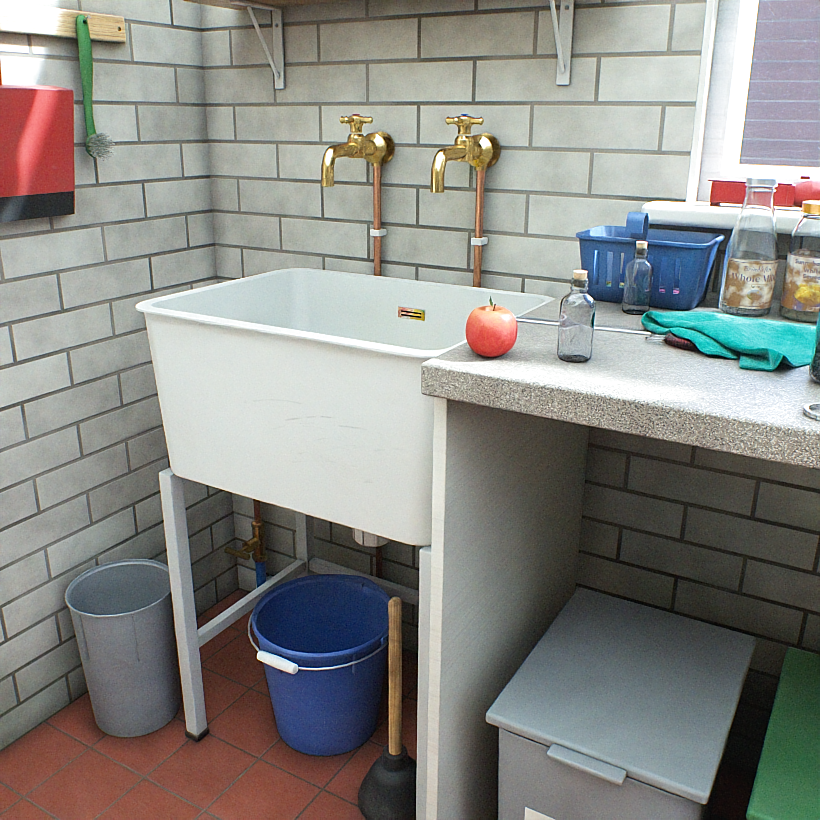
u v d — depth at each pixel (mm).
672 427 788
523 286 1494
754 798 953
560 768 1068
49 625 1623
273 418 1242
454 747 1166
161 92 1635
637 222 1139
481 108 1437
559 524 1422
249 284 1546
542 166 1412
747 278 1134
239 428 1288
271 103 1658
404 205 1570
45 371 1515
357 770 1540
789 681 1157
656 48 1265
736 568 1439
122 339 1662
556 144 1388
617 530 1537
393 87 1511
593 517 1555
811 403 775
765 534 1396
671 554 1495
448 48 1436
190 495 1918
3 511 1488
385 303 1571
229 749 1588
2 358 1433
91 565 1692
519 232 1468
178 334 1288
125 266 1635
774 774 988
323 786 1501
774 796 955
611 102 1323
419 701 1266
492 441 1087
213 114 1742
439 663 1068
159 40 1607
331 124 1601
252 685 1772
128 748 1585
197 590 1998
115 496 1718
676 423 785
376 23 1492
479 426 1041
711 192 1241
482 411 1041
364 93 1545
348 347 1124
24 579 1553
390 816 1404
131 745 1592
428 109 1489
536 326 1082
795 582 1392
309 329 1679
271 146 1689
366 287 1584
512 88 1399
